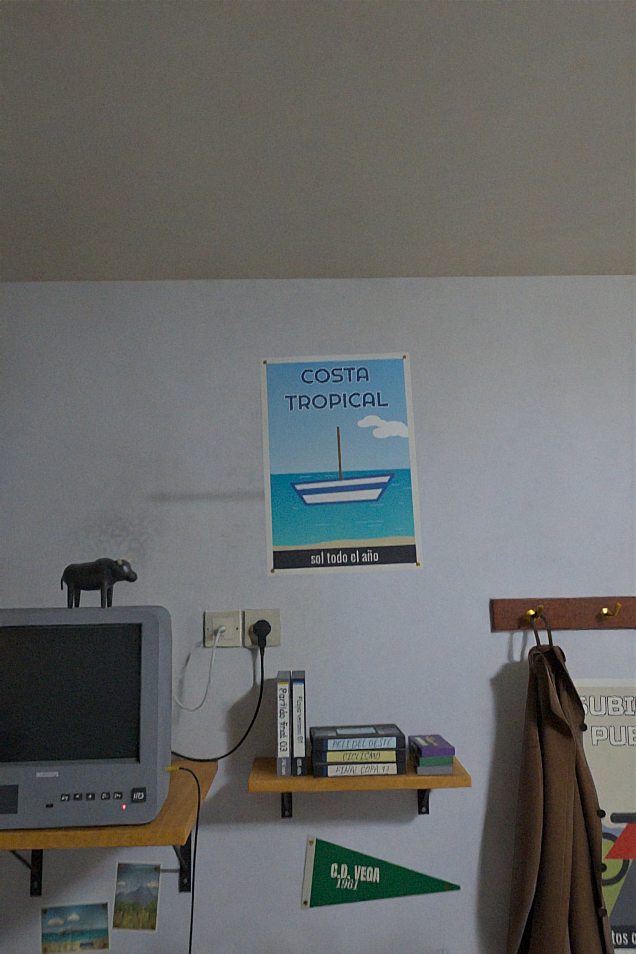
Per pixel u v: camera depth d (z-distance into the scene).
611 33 0.873
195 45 0.880
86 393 1.547
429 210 1.299
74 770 1.058
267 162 1.136
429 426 1.548
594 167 1.168
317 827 1.424
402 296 1.591
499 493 1.529
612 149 1.118
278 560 1.499
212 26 0.850
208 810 1.426
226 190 1.217
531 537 1.516
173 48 0.884
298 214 1.304
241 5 0.819
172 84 0.950
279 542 1.505
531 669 1.384
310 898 1.402
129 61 0.906
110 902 1.398
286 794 1.357
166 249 1.436
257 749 1.444
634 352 1.580
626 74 0.947
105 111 1.003
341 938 1.395
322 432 1.541
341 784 1.275
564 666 1.362
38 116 1.011
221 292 1.586
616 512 1.527
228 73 0.931
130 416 1.541
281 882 1.408
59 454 1.527
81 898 1.398
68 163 1.128
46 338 1.564
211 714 1.453
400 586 1.497
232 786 1.433
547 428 1.552
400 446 1.539
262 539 1.507
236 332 1.573
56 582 1.487
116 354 1.561
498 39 0.880
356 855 1.415
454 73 0.939
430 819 1.430
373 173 1.173
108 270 1.530
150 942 1.388
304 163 1.141
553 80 0.956
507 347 1.577
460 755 1.449
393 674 1.470
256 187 1.210
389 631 1.483
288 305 1.584
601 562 1.511
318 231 1.372
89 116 1.013
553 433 1.550
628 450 1.547
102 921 1.391
